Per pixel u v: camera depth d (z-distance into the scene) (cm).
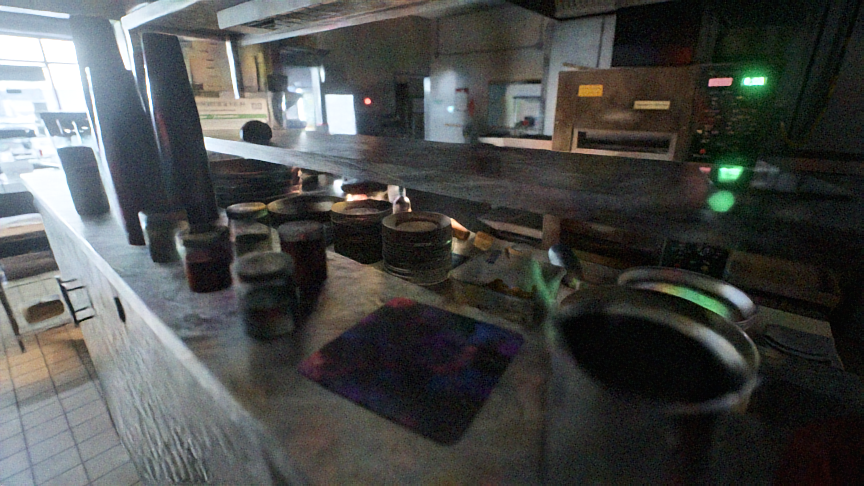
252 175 112.7
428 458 29.5
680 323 26.2
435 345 43.0
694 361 25.2
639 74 243.7
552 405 24.9
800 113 291.4
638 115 249.9
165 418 74.5
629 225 52.5
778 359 89.9
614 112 258.5
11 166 355.7
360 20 137.6
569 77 271.3
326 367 39.3
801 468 19.3
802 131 293.1
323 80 585.6
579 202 56.1
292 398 35.4
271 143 116.7
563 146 286.5
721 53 227.3
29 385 231.0
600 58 369.1
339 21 143.5
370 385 36.8
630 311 27.9
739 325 110.9
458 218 574.3
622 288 66.3
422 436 31.5
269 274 41.4
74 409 213.3
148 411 88.5
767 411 54.3
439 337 44.5
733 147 218.4
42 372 242.1
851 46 266.9
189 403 55.9
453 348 42.5
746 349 50.1
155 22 164.7
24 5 217.7
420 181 75.4
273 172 116.5
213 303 52.0
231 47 193.1
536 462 29.3
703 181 63.2
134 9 147.3
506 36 647.5
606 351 29.2
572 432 22.8
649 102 244.1
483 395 35.7
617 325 28.4
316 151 98.4
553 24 388.6
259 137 125.0
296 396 35.7
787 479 20.3
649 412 19.4
